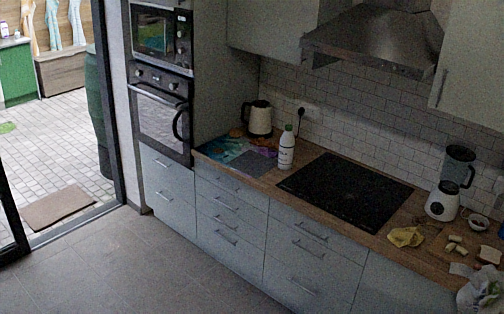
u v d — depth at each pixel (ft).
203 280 8.950
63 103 17.071
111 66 9.073
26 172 12.276
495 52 4.620
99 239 9.882
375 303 6.378
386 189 7.083
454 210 6.214
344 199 6.772
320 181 7.216
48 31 17.648
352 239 6.116
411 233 5.794
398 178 7.456
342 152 8.109
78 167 12.695
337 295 6.912
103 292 8.437
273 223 7.325
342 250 6.439
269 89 8.765
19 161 12.818
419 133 6.841
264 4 6.702
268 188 6.993
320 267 6.934
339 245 6.443
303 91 8.184
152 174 9.598
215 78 7.792
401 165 7.315
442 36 5.783
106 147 11.654
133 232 10.201
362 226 6.172
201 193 8.507
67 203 10.979
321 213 6.451
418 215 6.491
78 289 8.444
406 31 5.280
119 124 9.812
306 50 6.514
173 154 8.503
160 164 8.890
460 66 4.988
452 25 4.854
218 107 8.188
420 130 6.808
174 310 8.174
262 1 6.704
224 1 7.164
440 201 6.214
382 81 6.948
